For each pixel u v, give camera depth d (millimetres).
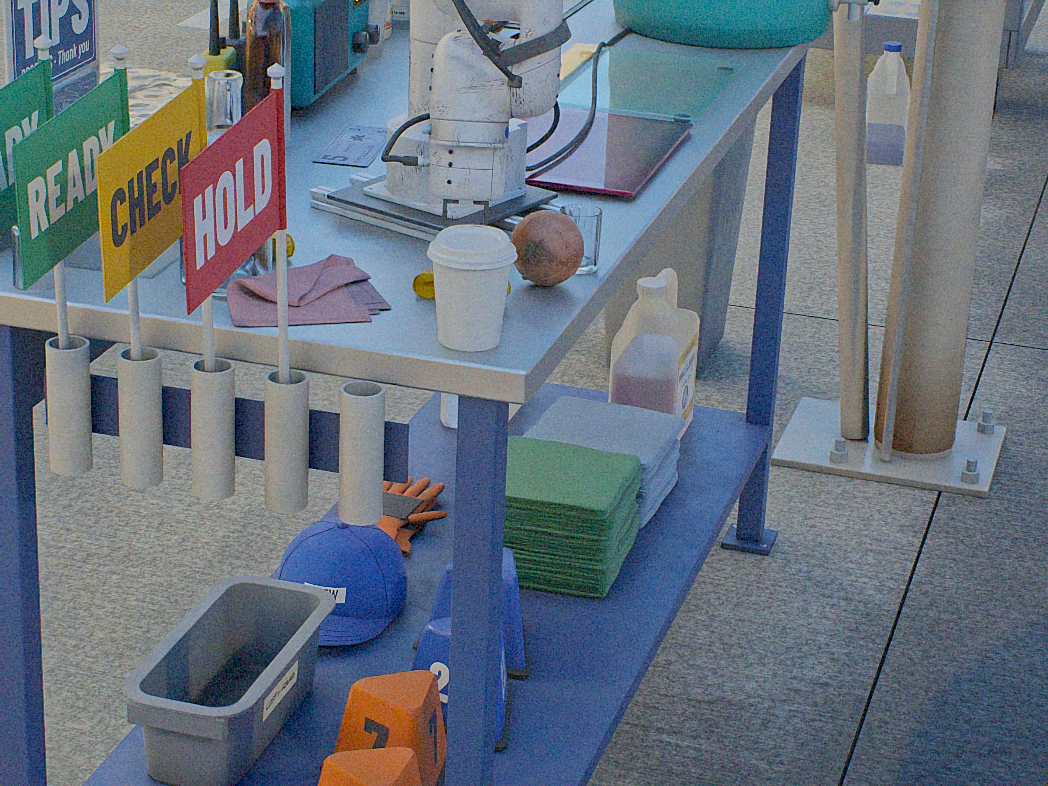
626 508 3326
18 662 2517
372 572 3166
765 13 3327
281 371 2245
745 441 3800
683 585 3332
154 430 2311
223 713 2725
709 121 3009
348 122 2939
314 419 2291
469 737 2388
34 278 2058
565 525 3255
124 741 2890
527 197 2610
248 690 2775
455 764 2405
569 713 2995
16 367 2397
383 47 3278
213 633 2978
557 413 3603
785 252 3760
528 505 3252
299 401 2251
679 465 3704
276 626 3034
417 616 3214
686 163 2840
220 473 2300
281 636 3036
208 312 2242
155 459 2323
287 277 2369
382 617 3186
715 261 4543
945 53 3996
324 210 2623
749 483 3908
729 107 3072
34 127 2181
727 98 3112
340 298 2360
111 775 2819
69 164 2090
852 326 4257
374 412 2231
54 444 2338
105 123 2147
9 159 2144
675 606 3291
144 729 2784
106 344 2617
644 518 3491
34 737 2564
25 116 2161
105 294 2024
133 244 2061
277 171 2153
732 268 4756
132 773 2825
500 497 2306
